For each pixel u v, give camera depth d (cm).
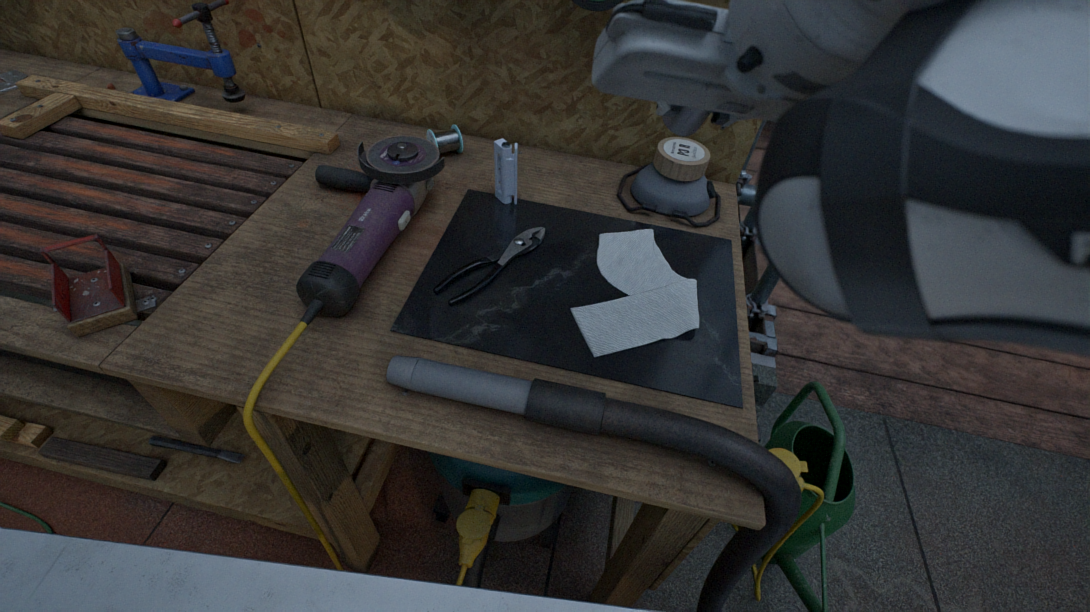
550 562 120.7
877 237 15.8
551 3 77.5
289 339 56.7
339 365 59.1
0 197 73.8
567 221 80.4
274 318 62.9
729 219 84.8
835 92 16.9
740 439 51.1
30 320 59.8
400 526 123.5
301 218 76.1
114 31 96.6
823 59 24.8
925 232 14.8
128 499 122.7
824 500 105.0
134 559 52.4
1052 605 123.2
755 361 147.6
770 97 32.5
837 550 128.1
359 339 61.8
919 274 15.6
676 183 81.2
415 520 124.7
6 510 118.8
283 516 99.6
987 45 16.0
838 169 16.0
